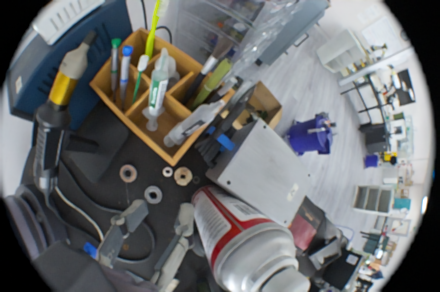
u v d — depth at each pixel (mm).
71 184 165
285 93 1309
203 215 140
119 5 87
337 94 1785
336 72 1985
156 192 211
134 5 247
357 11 956
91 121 184
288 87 1340
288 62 1429
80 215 162
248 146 174
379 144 1679
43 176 72
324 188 1352
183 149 168
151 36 141
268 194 175
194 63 160
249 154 173
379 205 1138
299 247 282
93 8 62
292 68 1432
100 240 166
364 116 2346
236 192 163
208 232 105
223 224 99
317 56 1783
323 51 1605
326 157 1414
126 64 139
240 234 77
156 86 128
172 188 226
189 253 215
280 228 80
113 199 192
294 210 185
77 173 173
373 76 1096
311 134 903
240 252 66
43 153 62
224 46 119
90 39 63
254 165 173
